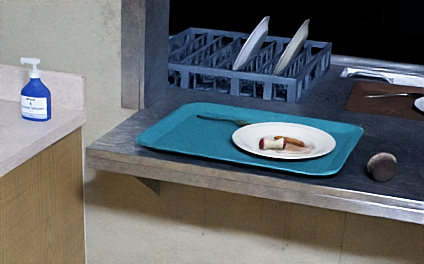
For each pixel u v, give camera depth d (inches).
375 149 72.37
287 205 79.13
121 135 73.37
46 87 78.09
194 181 67.85
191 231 83.90
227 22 275.67
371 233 77.23
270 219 80.32
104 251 88.65
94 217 87.39
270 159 68.80
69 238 84.14
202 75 94.61
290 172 65.92
